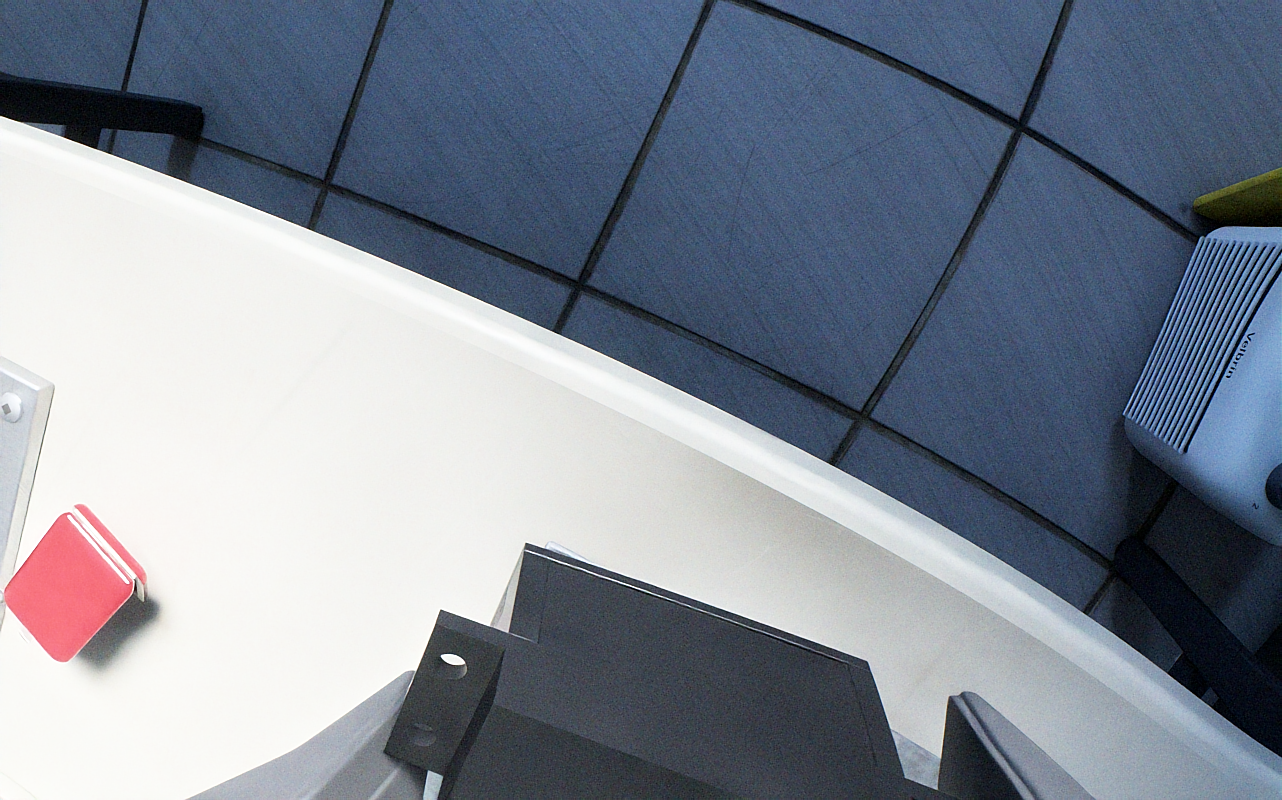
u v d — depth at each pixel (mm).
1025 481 643
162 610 306
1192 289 464
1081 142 523
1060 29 499
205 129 1001
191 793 330
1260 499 384
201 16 952
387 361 229
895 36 593
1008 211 585
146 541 299
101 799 362
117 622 321
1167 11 435
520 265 858
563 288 841
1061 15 494
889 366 690
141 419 283
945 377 663
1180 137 461
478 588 236
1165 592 501
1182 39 435
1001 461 653
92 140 859
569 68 764
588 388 202
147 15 988
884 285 671
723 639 84
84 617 271
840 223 677
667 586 206
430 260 909
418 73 845
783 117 674
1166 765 141
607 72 746
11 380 296
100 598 265
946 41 567
